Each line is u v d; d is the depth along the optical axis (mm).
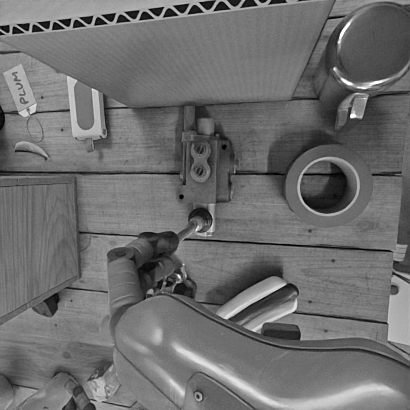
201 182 409
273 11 183
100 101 454
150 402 102
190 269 480
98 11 81
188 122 420
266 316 423
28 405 553
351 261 421
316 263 432
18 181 386
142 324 103
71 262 502
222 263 466
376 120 390
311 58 398
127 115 471
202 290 480
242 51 243
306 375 76
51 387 600
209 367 86
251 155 434
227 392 80
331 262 427
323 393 71
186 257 479
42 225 431
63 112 497
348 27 293
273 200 435
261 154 430
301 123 412
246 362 85
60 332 560
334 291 432
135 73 299
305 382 75
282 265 445
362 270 419
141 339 100
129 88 351
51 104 501
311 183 419
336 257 425
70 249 498
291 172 379
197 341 92
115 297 125
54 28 86
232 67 280
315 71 385
